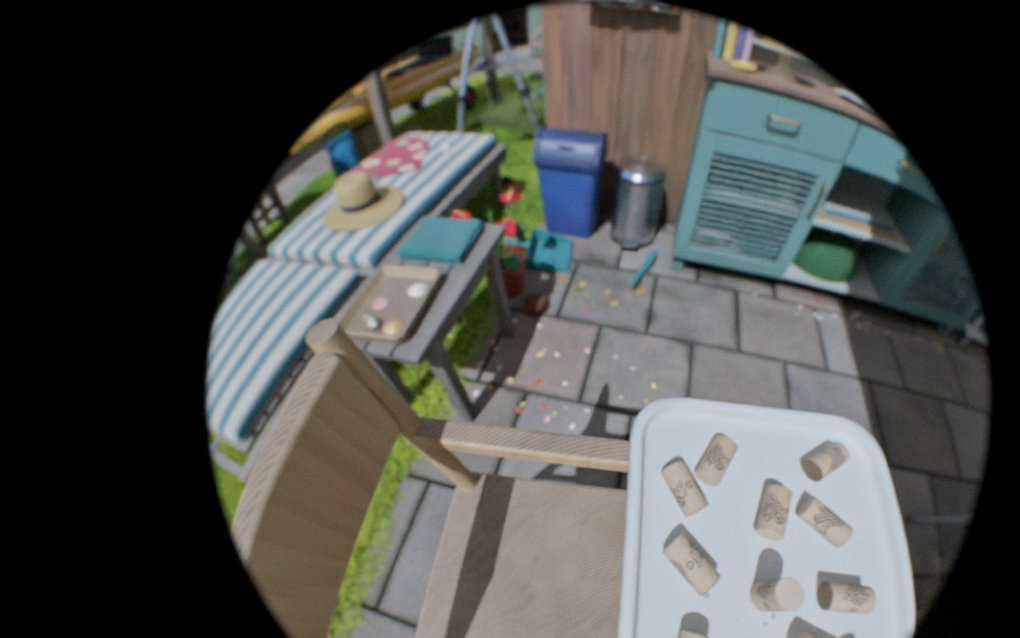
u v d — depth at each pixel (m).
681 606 0.263
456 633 0.390
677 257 1.594
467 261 0.985
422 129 2.635
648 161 1.526
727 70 0.946
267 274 1.058
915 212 1.269
